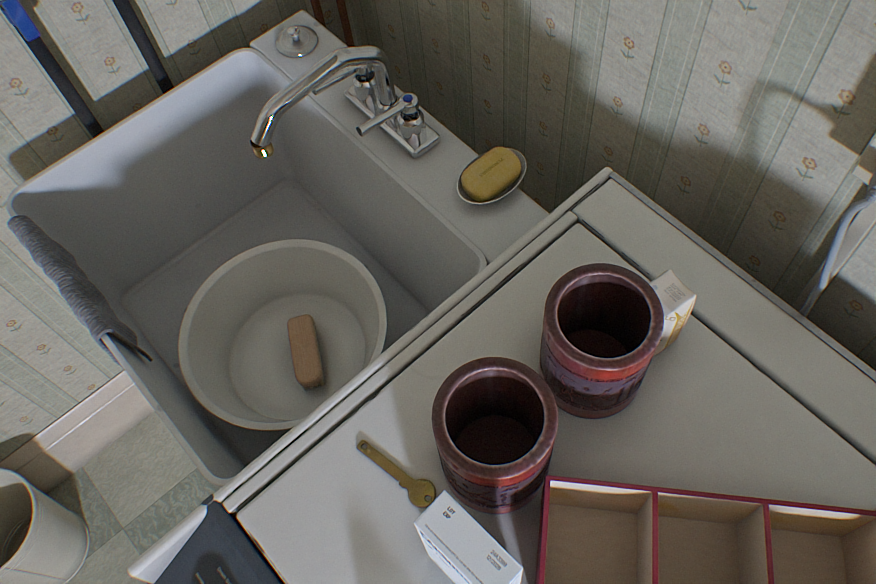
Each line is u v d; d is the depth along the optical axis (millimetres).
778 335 835
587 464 772
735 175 944
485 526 746
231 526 759
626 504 716
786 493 749
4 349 1416
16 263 1310
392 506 760
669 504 698
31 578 1535
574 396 753
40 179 1120
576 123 1142
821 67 750
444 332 857
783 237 947
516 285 876
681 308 742
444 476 769
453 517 605
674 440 780
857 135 767
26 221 1071
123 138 1175
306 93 960
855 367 813
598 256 890
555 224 917
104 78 1201
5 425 1547
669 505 701
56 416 1640
